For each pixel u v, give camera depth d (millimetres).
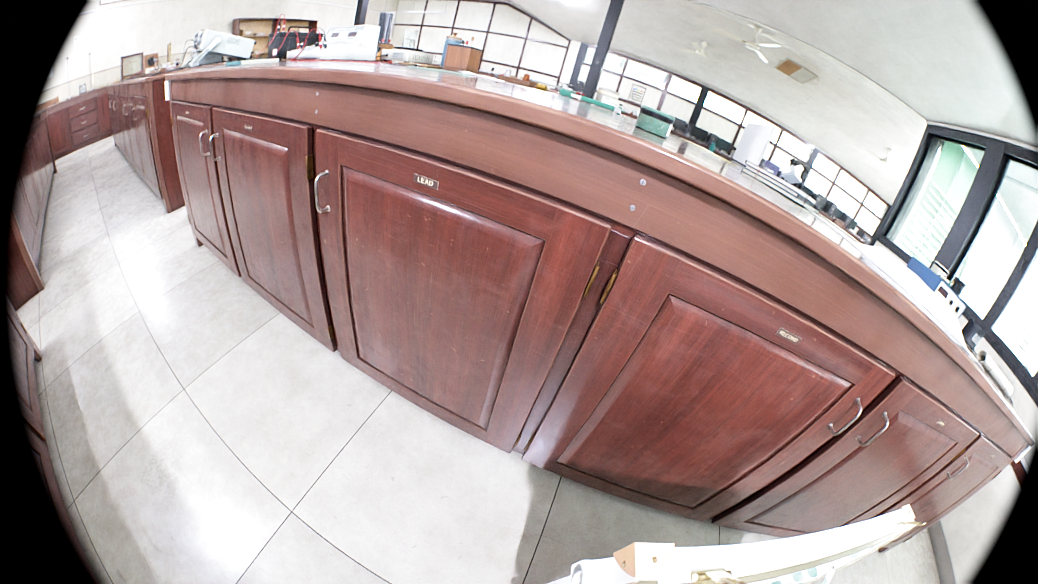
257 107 547
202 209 885
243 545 426
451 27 7466
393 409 904
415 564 571
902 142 2950
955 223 1091
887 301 305
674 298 449
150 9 1644
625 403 574
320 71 434
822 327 384
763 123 7466
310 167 567
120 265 797
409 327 677
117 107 1155
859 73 1832
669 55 5628
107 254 785
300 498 592
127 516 266
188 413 592
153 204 1224
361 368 868
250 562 404
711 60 4930
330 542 539
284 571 431
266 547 454
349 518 606
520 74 7729
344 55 958
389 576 527
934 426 328
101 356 494
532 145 419
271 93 513
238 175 672
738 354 446
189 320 822
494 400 713
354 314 741
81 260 651
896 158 3502
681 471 629
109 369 492
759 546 230
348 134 513
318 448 720
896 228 1921
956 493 335
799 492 554
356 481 691
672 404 539
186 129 698
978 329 499
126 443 396
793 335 397
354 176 532
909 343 320
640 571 206
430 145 467
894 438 386
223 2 2980
